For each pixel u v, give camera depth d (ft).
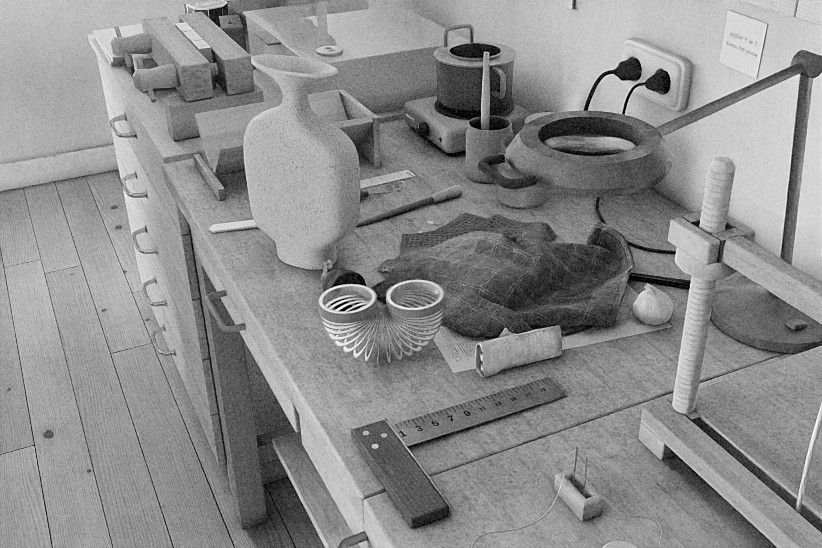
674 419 3.112
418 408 3.421
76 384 8.306
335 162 3.969
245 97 5.848
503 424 3.331
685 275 4.222
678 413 3.139
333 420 3.371
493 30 6.255
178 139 5.782
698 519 2.908
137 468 7.321
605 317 3.795
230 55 5.736
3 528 6.785
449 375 3.595
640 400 3.436
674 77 4.588
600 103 5.328
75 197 11.772
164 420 7.836
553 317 3.789
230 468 6.536
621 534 2.860
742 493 2.802
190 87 5.650
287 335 3.862
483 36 6.400
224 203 4.988
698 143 4.644
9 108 11.612
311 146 3.971
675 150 4.818
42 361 8.629
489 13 6.252
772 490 2.877
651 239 4.531
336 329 3.511
